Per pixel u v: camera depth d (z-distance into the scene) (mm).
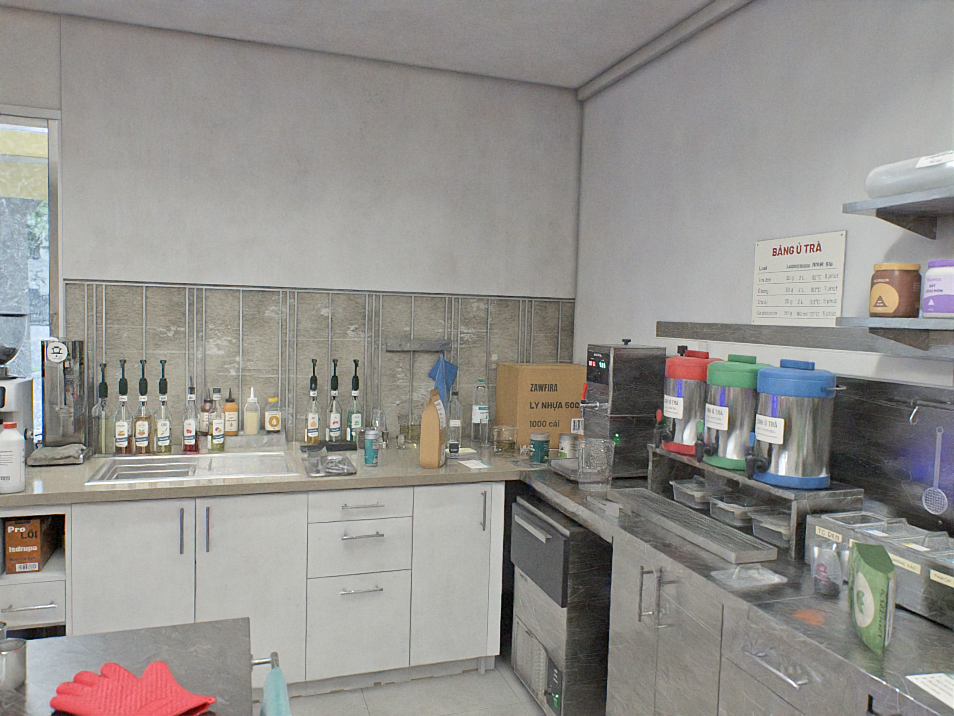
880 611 1402
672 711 1996
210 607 2632
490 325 3776
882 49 2054
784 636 1535
